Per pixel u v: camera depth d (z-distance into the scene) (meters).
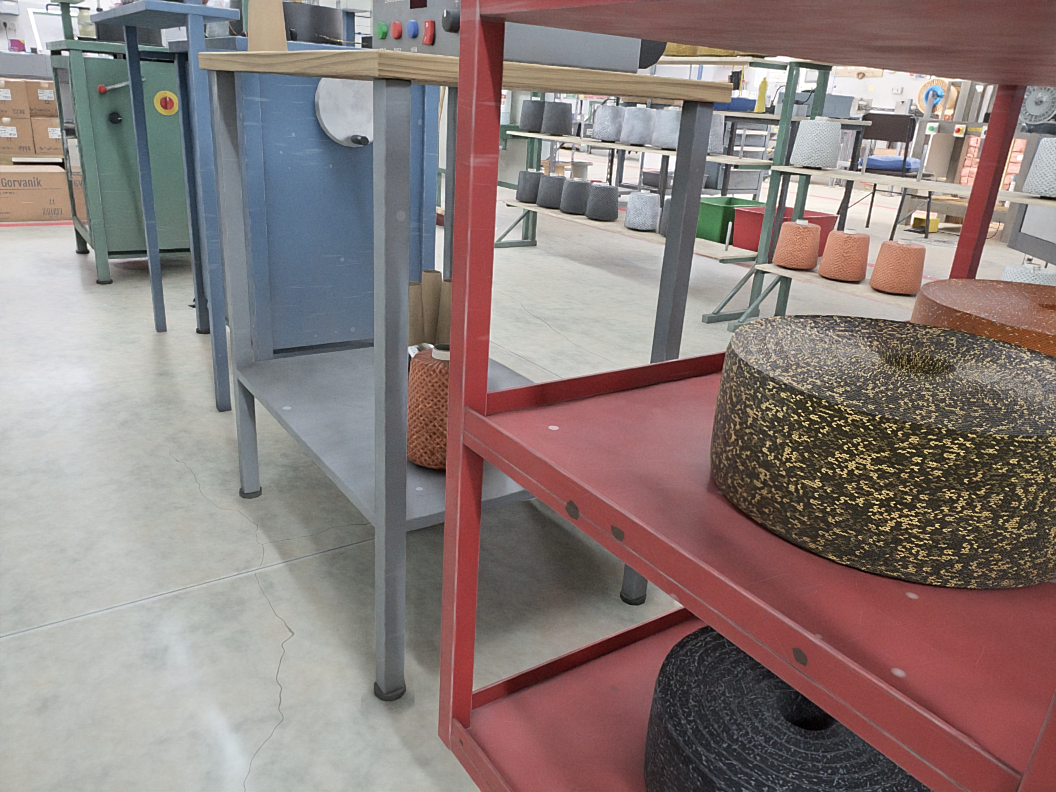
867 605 0.467
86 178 2.874
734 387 0.562
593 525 0.537
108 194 2.944
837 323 0.666
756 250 4.547
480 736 0.790
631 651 0.927
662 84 0.965
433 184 2.118
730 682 0.732
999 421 0.473
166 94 2.942
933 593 0.484
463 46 0.578
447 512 0.716
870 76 10.583
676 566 0.474
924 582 0.488
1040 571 0.487
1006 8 0.363
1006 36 0.472
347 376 1.454
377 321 0.892
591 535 0.541
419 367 1.068
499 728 0.802
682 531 0.535
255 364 1.484
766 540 0.531
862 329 0.655
